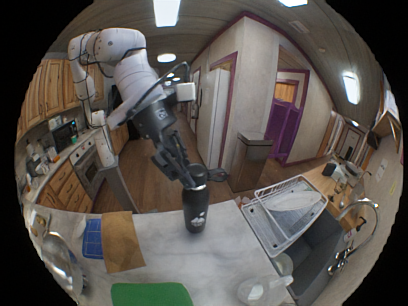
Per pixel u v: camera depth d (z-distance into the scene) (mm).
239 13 660
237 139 1545
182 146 237
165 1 332
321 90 1660
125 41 91
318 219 487
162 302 96
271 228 390
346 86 897
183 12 650
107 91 2016
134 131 2898
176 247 295
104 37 56
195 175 225
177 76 7179
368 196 259
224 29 1101
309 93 1604
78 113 1078
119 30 66
